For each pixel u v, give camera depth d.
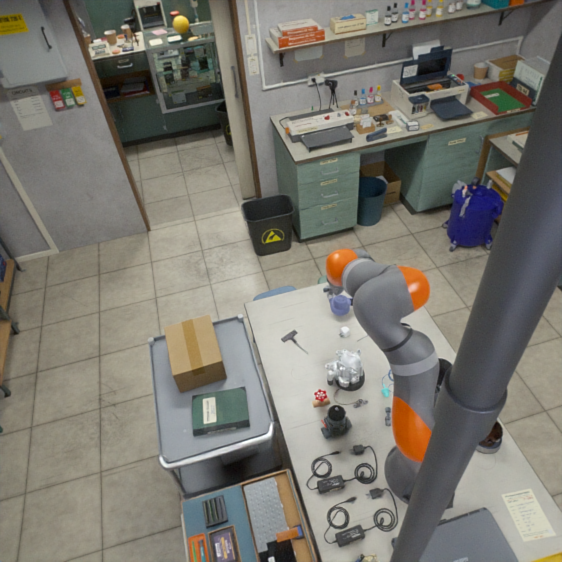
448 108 3.320
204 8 6.062
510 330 0.233
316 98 3.549
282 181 3.746
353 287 1.461
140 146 4.948
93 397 2.870
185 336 1.962
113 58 4.297
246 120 3.578
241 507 1.590
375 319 1.280
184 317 3.259
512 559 1.441
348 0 3.132
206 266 3.602
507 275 0.212
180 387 1.900
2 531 2.365
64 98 3.047
